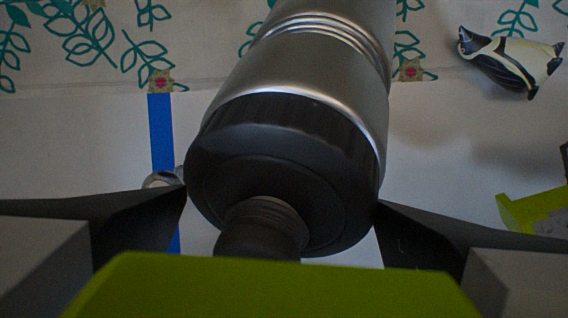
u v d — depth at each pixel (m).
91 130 0.375
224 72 0.374
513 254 0.060
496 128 0.385
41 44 0.368
